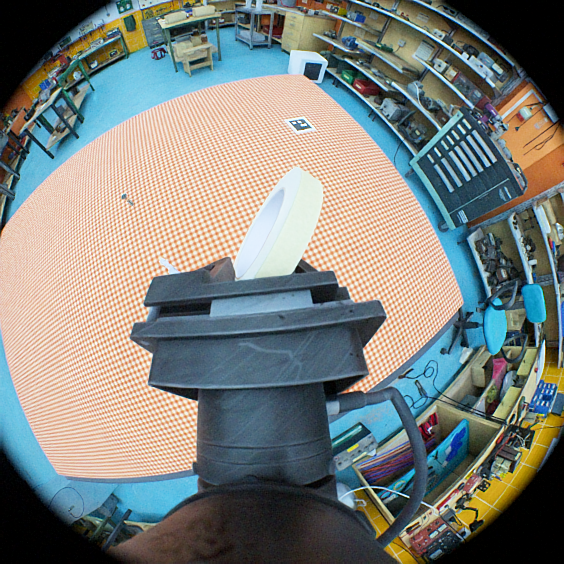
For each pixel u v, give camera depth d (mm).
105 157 487
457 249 1550
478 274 1548
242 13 2018
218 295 76
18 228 388
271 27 1546
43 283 386
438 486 639
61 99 1507
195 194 492
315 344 64
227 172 513
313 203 104
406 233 543
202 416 58
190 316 80
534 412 440
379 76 1334
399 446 1028
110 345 398
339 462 947
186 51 1247
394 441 1043
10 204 1063
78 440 308
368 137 609
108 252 438
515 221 913
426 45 704
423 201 1589
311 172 541
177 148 515
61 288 398
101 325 403
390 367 465
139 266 443
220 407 56
